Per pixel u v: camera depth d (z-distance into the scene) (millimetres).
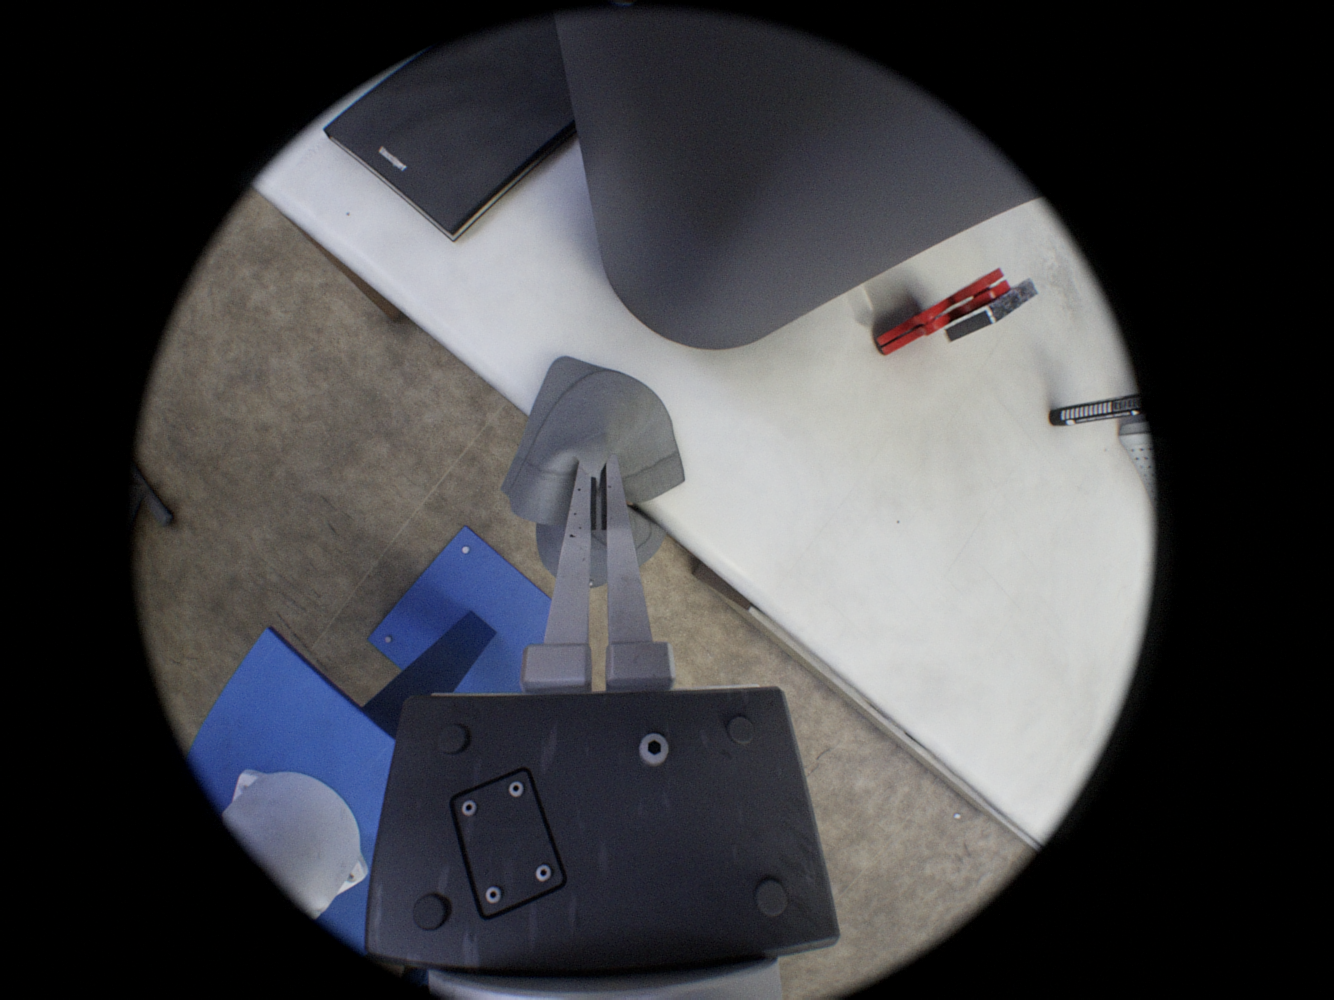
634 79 106
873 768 1471
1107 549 366
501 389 306
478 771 87
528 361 300
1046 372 351
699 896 75
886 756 1475
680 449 314
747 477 320
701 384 314
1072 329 355
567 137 296
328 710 450
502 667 1302
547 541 346
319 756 449
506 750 90
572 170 299
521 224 296
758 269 173
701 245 169
